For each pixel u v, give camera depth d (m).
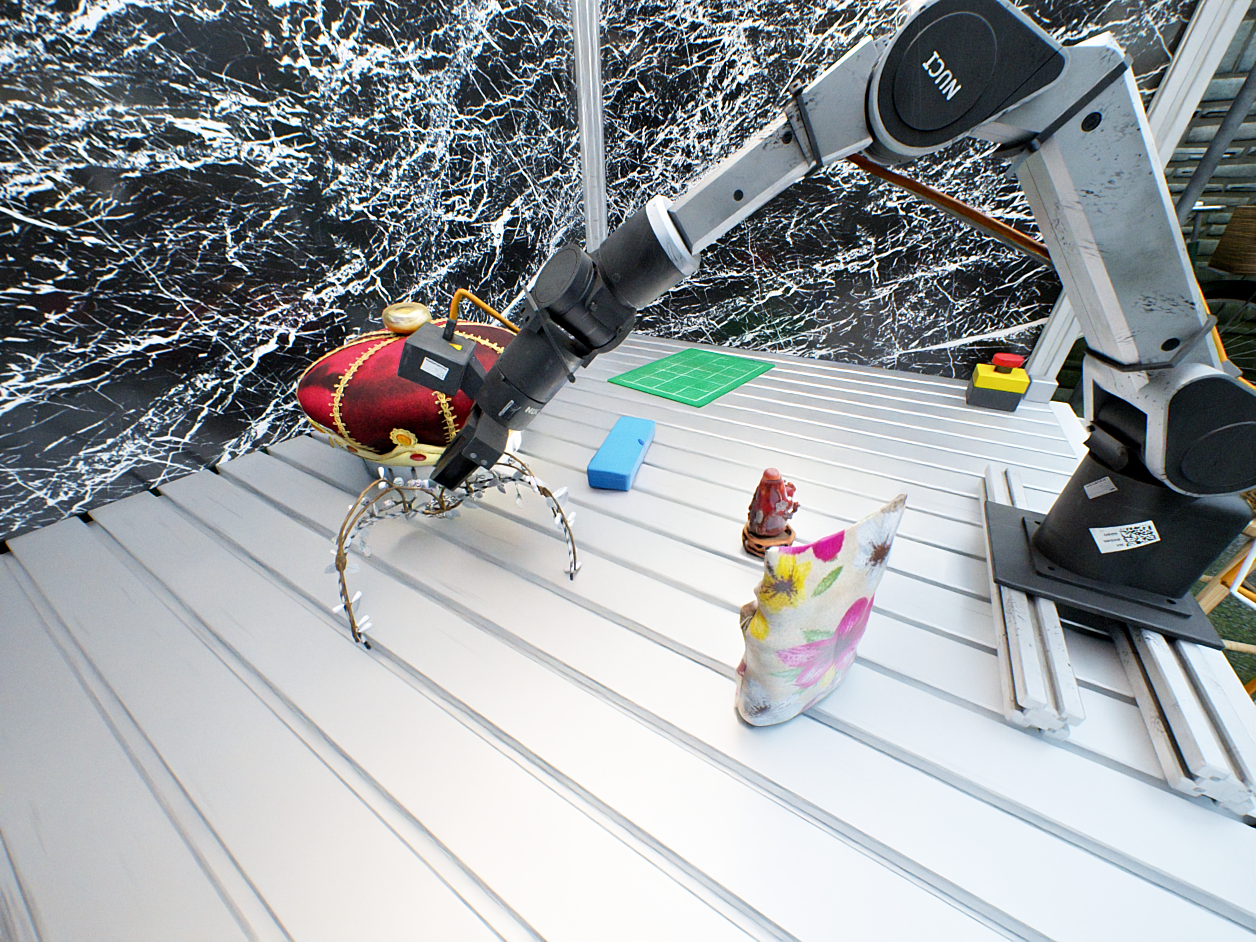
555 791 0.257
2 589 0.395
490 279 0.878
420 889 0.219
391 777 0.263
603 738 0.281
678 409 0.739
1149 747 0.275
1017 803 0.250
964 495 0.519
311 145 0.581
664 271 0.321
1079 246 0.254
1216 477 0.273
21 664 0.330
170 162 0.481
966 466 0.572
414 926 0.208
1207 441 0.265
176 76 0.469
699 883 0.230
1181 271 0.244
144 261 0.484
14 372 0.432
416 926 0.208
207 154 0.503
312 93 0.568
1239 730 0.253
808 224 0.870
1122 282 0.253
